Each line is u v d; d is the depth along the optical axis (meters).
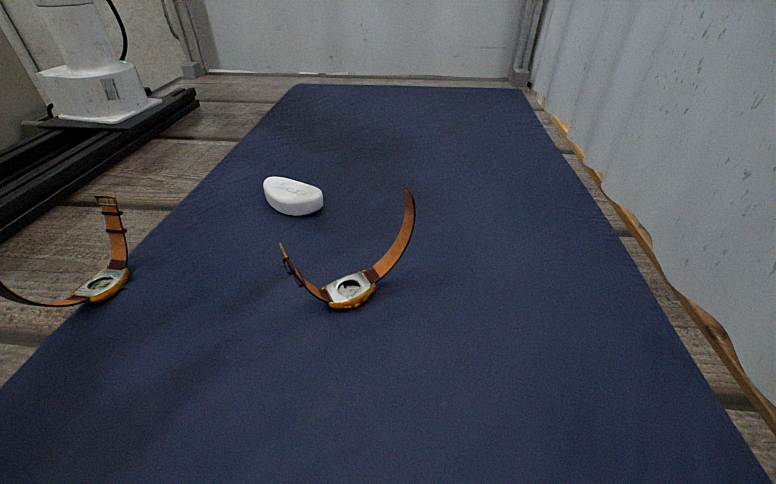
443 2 0.953
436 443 0.274
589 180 0.583
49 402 0.300
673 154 0.438
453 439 0.276
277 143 0.697
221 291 0.397
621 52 0.543
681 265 0.389
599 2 0.650
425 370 0.321
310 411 0.294
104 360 0.331
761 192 0.311
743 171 0.323
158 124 0.733
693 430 0.281
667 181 0.445
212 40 1.078
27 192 0.490
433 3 0.958
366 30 1.006
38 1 0.570
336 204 0.530
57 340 0.348
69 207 0.529
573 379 0.314
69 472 0.260
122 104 0.668
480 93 0.929
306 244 0.459
